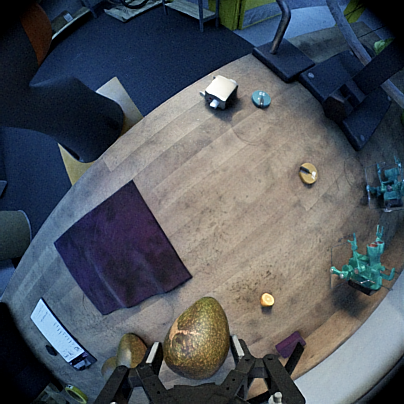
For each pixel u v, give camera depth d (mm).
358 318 188
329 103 217
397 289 161
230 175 273
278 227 265
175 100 284
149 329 274
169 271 268
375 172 250
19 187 1321
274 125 270
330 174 260
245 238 268
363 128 234
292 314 256
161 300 274
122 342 238
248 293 264
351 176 256
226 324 144
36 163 1305
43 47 141
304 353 217
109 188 286
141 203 279
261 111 272
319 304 253
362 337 158
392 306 148
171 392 69
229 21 1114
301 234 261
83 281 284
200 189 275
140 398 269
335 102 204
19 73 127
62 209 293
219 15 1113
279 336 256
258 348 258
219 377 260
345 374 125
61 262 291
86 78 1297
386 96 227
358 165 255
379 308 172
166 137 282
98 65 1294
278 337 256
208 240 272
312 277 257
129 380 83
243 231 269
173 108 283
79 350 280
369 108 233
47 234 295
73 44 1364
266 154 270
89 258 280
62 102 247
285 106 270
